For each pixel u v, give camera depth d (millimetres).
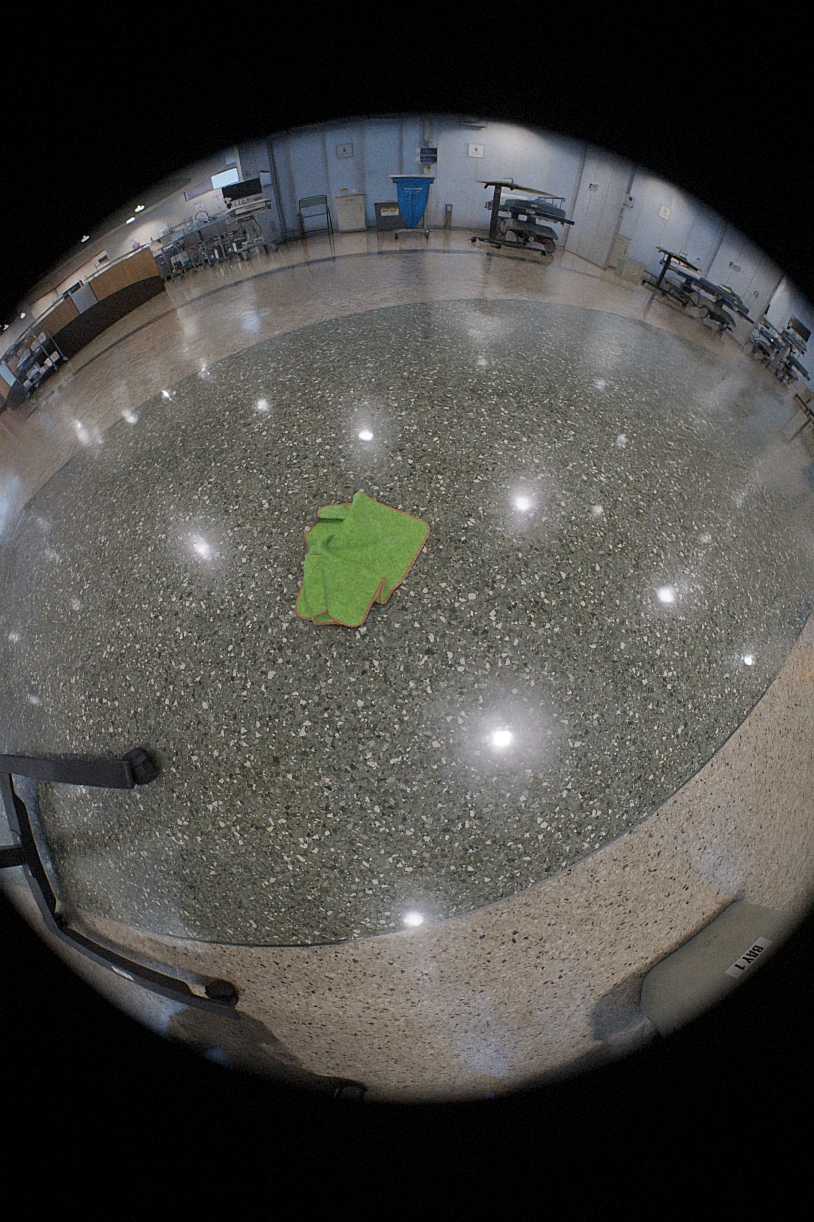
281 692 414
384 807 366
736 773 351
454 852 344
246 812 353
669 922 256
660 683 418
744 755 362
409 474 538
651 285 2232
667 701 408
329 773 379
